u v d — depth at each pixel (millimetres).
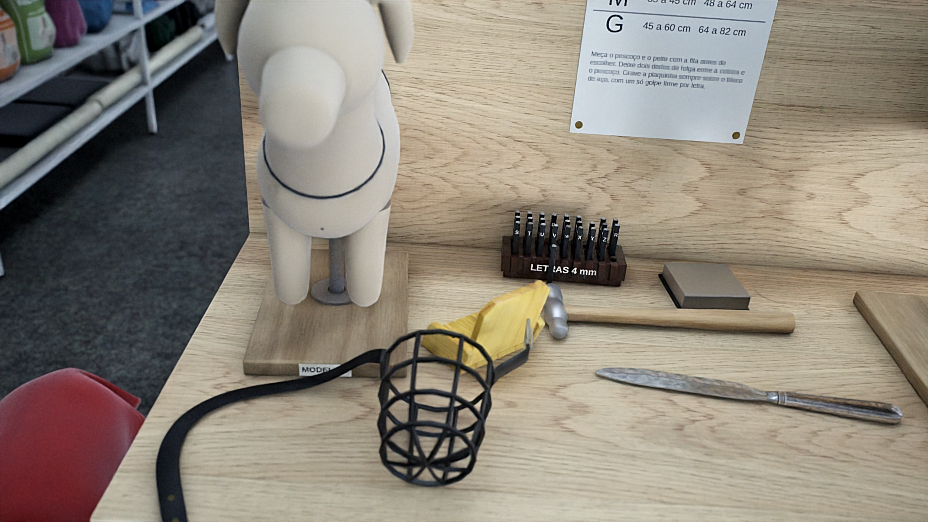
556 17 887
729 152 960
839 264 1030
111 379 2075
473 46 904
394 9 572
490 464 676
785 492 670
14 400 1134
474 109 940
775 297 963
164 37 4053
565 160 968
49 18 2758
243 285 908
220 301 875
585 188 985
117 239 2747
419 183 986
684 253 1026
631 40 897
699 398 776
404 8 575
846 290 990
